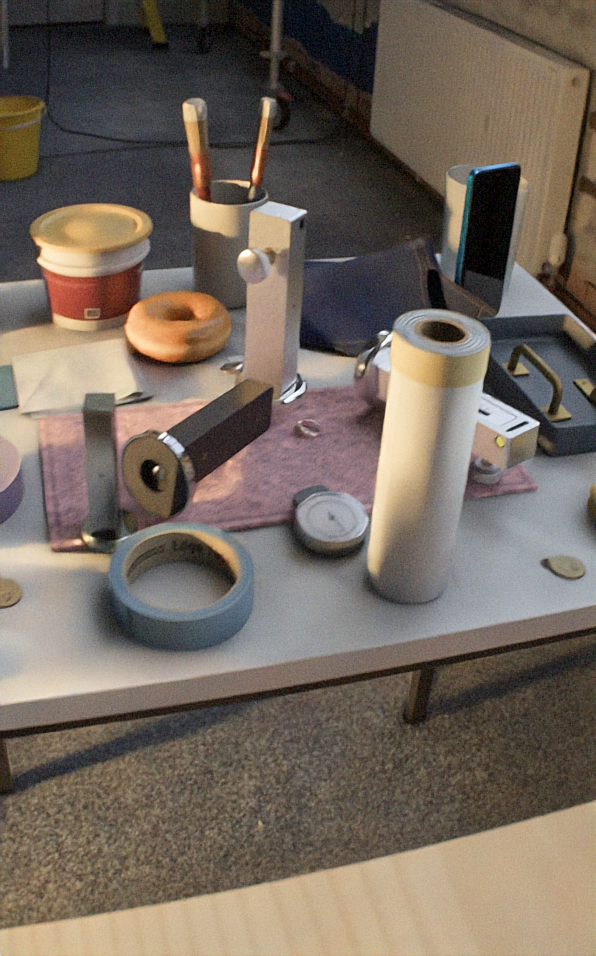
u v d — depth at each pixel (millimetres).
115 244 902
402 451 602
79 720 628
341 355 943
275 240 769
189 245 3126
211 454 738
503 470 792
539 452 826
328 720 1559
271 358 825
